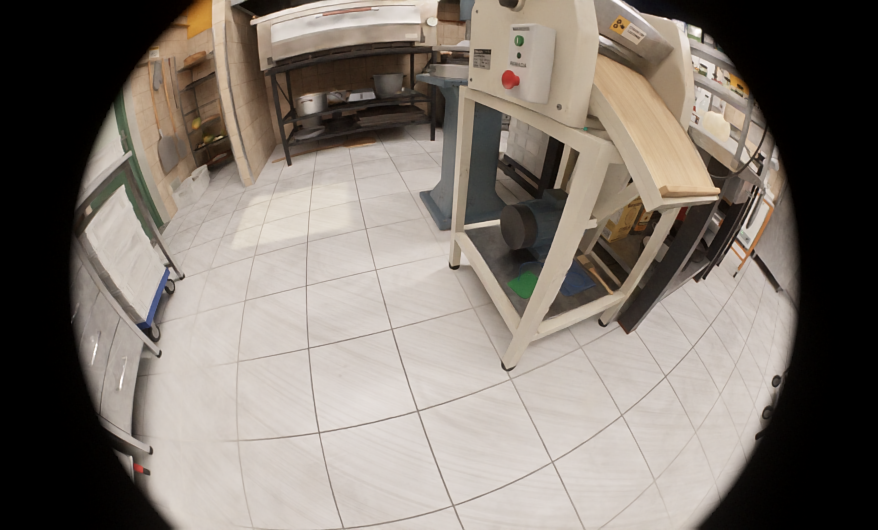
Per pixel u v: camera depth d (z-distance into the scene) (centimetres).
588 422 75.5
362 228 148.8
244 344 93.9
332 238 142.6
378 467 67.3
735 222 86.3
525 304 85.1
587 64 30.5
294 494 56.7
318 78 244.3
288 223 153.8
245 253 134.2
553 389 85.8
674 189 29.2
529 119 49.1
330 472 64.4
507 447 72.3
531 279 92.7
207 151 240.7
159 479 39.3
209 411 70.3
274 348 94.3
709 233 116.5
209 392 75.8
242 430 68.6
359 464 67.5
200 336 93.3
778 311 96.3
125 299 63.0
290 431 72.2
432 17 157.8
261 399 78.6
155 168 136.2
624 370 88.4
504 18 39.2
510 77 37.6
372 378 89.1
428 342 100.1
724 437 52.2
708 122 48.5
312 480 61.4
